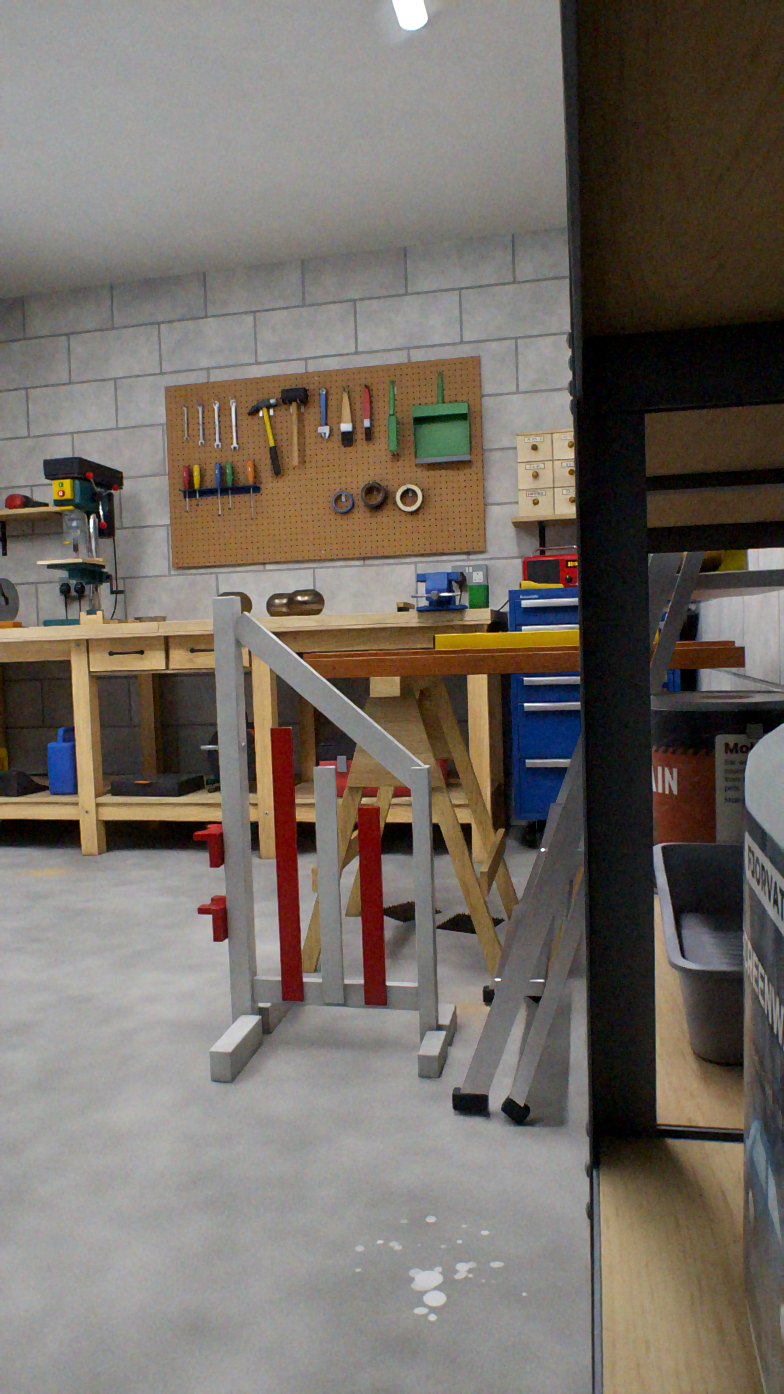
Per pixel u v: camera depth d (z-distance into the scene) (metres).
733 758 0.864
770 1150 0.286
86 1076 1.736
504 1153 1.430
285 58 2.559
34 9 2.306
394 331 3.887
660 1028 0.613
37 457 4.256
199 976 2.253
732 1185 0.434
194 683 4.166
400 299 3.873
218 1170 1.408
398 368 3.868
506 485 3.832
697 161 0.288
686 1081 0.538
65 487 3.686
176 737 4.199
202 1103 1.621
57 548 4.263
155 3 2.308
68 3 2.291
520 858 3.343
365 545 3.942
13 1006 2.092
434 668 2.087
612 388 0.460
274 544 4.024
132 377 4.138
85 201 3.349
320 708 1.803
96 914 2.810
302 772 3.984
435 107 2.831
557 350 3.757
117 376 4.152
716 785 0.871
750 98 0.253
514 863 3.273
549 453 3.611
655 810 0.918
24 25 2.366
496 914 2.679
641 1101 0.482
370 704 2.174
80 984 2.221
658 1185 0.437
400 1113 1.565
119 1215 1.300
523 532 3.829
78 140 2.936
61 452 4.230
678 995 0.667
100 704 4.267
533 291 3.761
